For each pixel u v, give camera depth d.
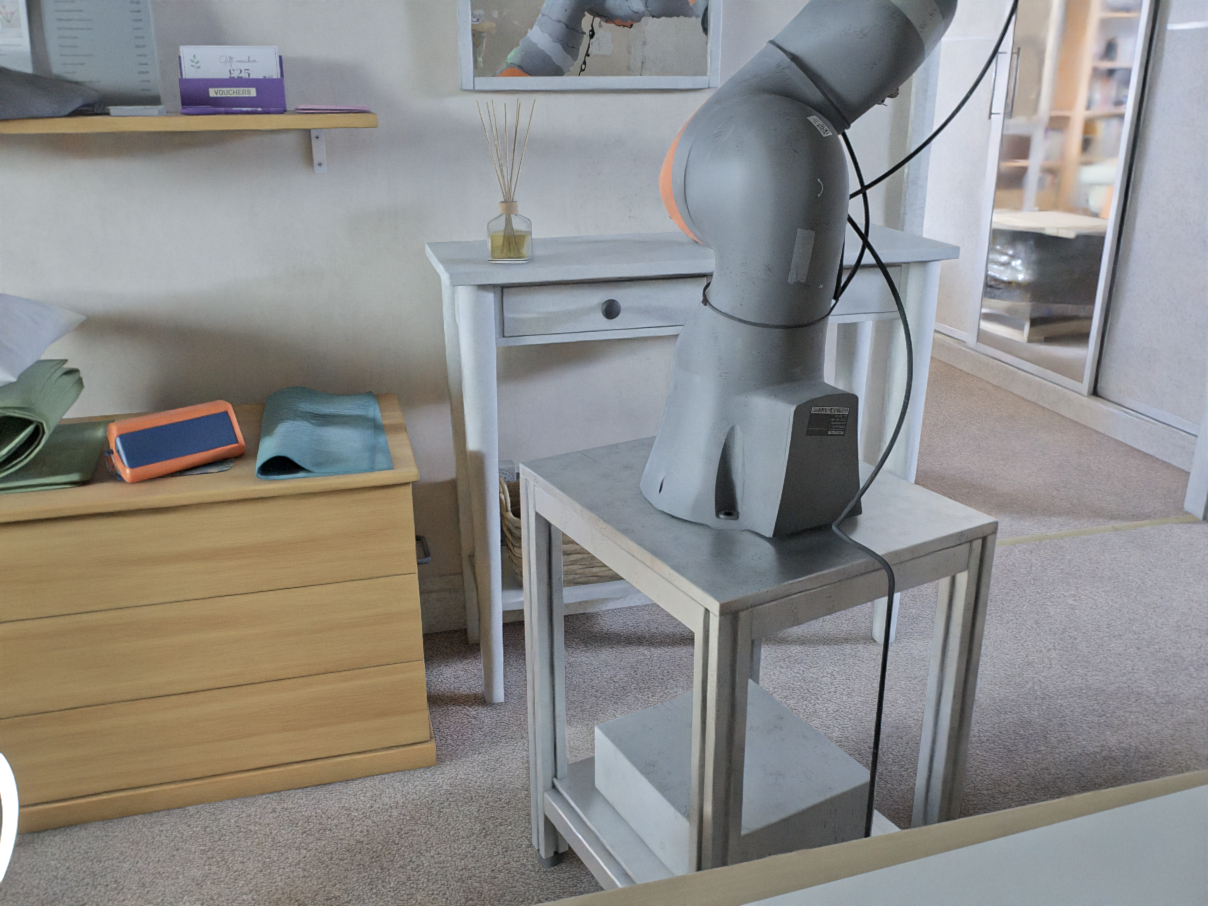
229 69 1.682
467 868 1.514
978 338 3.935
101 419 1.793
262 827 1.599
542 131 1.900
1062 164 3.405
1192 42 2.909
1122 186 3.168
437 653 2.078
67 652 1.519
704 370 1.125
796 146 1.017
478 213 1.918
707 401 1.130
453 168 1.881
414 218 1.892
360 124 1.582
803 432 1.078
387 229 1.885
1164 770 1.721
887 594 1.097
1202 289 2.954
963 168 3.992
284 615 1.588
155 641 1.549
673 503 1.161
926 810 1.291
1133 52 3.069
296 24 1.739
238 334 1.877
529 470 1.306
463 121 1.859
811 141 1.024
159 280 1.813
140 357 1.847
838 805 1.290
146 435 1.523
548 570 1.363
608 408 2.114
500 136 1.884
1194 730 1.825
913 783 1.692
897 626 2.172
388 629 1.642
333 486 1.528
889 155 2.093
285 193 1.820
